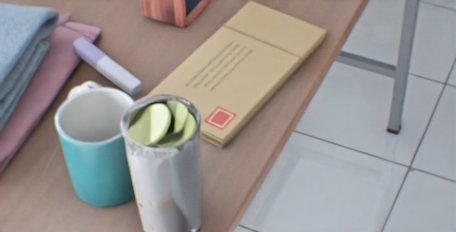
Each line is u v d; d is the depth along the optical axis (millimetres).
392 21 2256
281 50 1019
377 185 1850
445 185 1844
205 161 912
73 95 913
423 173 1871
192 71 995
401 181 1856
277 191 1845
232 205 868
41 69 1006
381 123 1985
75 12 1103
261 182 906
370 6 2304
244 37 1038
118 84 985
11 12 996
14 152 918
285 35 1039
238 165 906
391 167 1886
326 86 2079
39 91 975
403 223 1773
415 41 2195
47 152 926
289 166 1896
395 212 1795
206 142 932
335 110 2019
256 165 906
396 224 1772
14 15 990
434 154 1911
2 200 878
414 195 1826
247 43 1029
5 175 903
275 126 947
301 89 989
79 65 1028
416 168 1882
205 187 886
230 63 1004
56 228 850
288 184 1858
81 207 869
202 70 996
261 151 920
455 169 1877
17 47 947
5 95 933
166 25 1079
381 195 1829
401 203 1812
